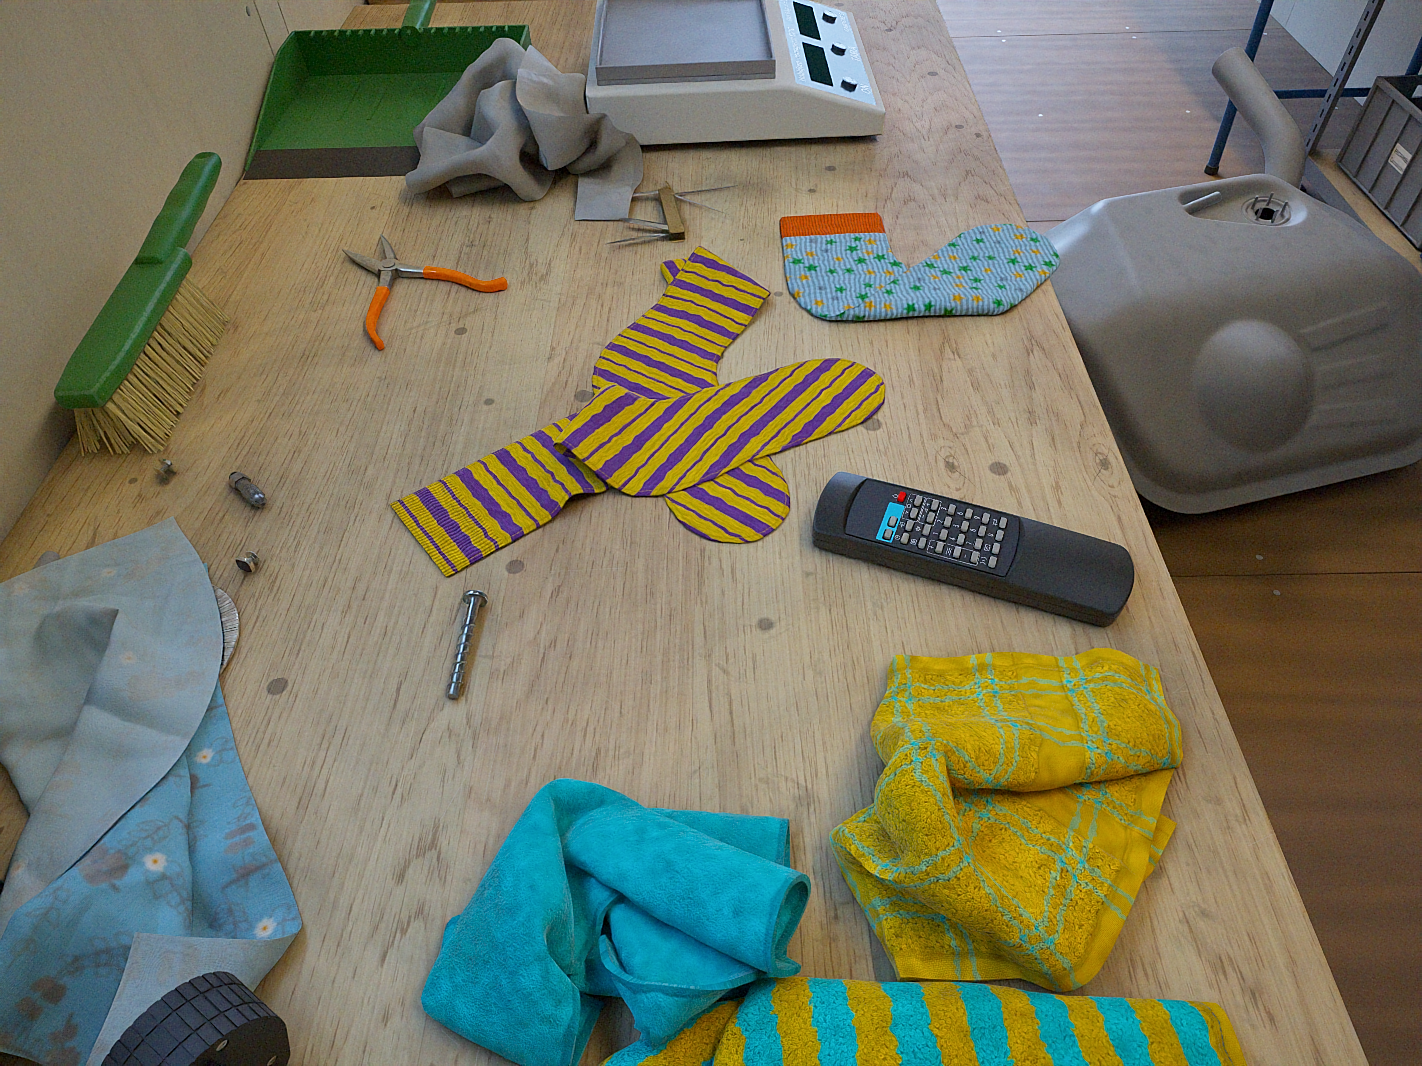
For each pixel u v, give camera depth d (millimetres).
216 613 529
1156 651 504
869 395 643
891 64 995
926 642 512
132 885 398
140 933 390
